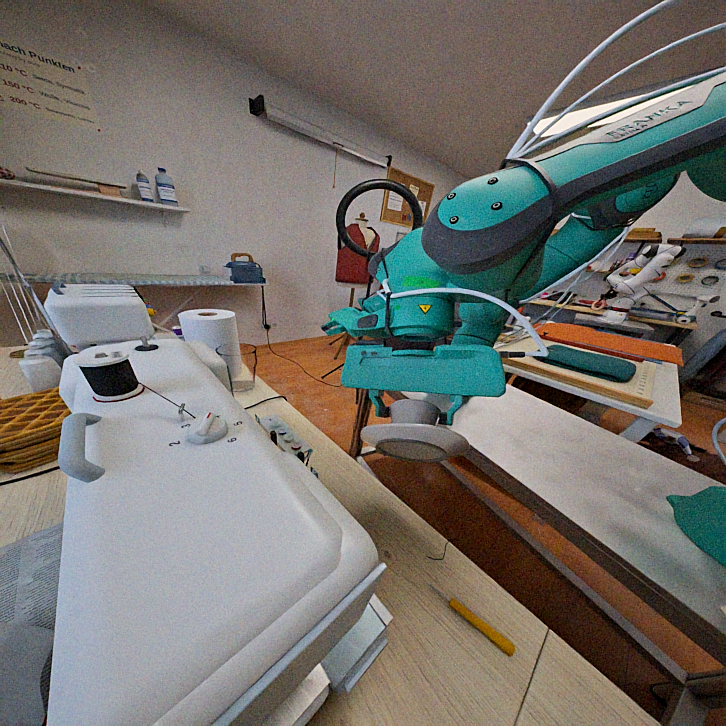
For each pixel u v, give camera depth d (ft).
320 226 7.788
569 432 2.095
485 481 4.087
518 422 2.167
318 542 0.382
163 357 0.926
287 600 0.322
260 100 5.268
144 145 4.843
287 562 0.354
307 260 8.093
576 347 4.194
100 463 0.479
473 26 3.949
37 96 3.937
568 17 3.674
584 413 5.472
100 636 0.276
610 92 5.060
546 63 4.511
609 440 2.040
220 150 5.534
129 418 0.602
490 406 2.377
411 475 4.067
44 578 0.918
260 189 6.349
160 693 0.247
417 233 1.072
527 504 1.551
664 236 7.970
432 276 1.018
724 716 2.047
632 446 1.993
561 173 0.599
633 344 4.783
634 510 1.434
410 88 5.501
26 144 4.087
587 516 1.371
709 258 7.454
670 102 0.556
